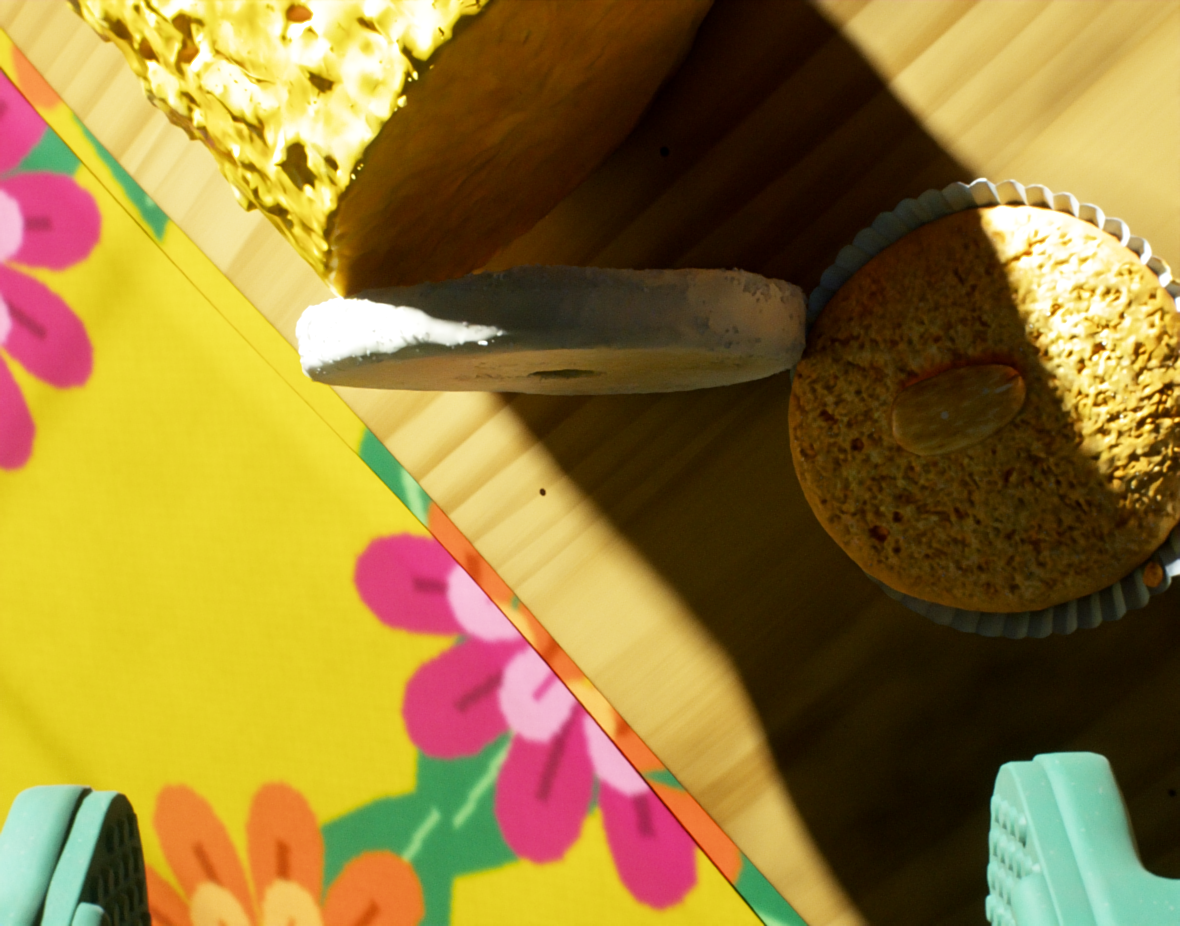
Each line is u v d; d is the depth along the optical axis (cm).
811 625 40.2
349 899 47.3
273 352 45.2
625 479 41.5
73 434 48.3
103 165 46.4
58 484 48.9
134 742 49.6
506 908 45.0
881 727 39.9
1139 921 20.8
